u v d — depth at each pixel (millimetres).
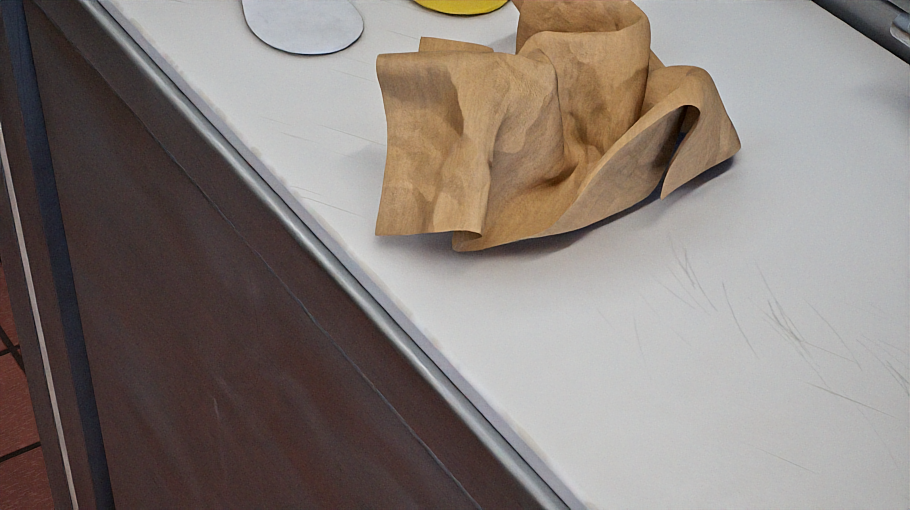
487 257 714
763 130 782
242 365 889
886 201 742
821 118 789
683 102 684
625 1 746
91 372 1185
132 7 864
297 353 810
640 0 867
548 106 709
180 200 881
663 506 608
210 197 826
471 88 696
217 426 967
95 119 962
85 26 903
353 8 858
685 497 612
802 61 825
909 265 709
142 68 849
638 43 733
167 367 1014
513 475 641
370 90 807
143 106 866
